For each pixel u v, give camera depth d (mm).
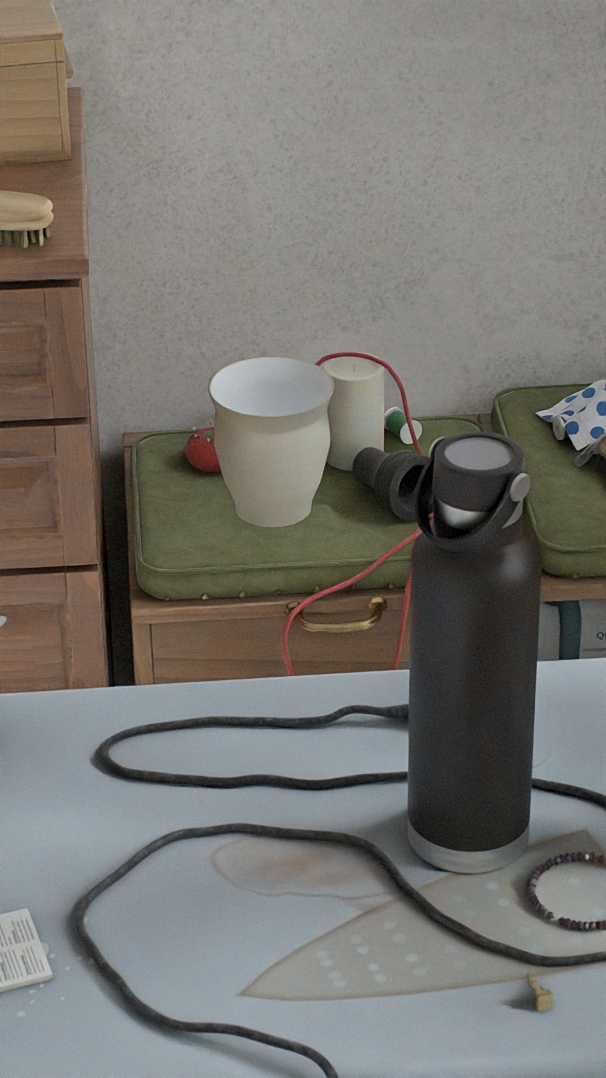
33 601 2483
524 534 1335
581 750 1522
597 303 2848
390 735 1539
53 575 2468
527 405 2822
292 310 2821
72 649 2518
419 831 1424
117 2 2610
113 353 2832
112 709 1569
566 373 2895
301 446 2537
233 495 2599
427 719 1376
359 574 2542
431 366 2875
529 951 1364
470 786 1386
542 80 2696
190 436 2713
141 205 2736
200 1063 1293
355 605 2565
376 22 2645
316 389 2596
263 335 2835
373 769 1509
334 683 1589
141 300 2799
